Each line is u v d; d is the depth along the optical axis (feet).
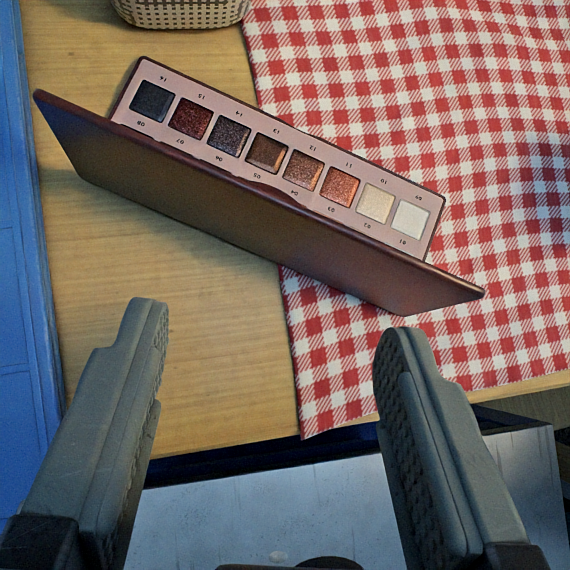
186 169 0.557
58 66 0.780
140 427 0.325
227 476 1.274
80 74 0.786
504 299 0.883
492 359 0.860
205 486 1.257
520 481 1.433
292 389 0.793
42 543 0.241
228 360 0.778
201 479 1.262
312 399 0.792
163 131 0.784
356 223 0.824
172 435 0.747
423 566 0.339
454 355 0.844
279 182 0.809
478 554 0.284
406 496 0.385
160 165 0.576
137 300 0.428
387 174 0.846
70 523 0.253
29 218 0.673
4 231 0.665
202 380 0.766
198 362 0.768
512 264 0.898
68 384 0.727
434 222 0.851
